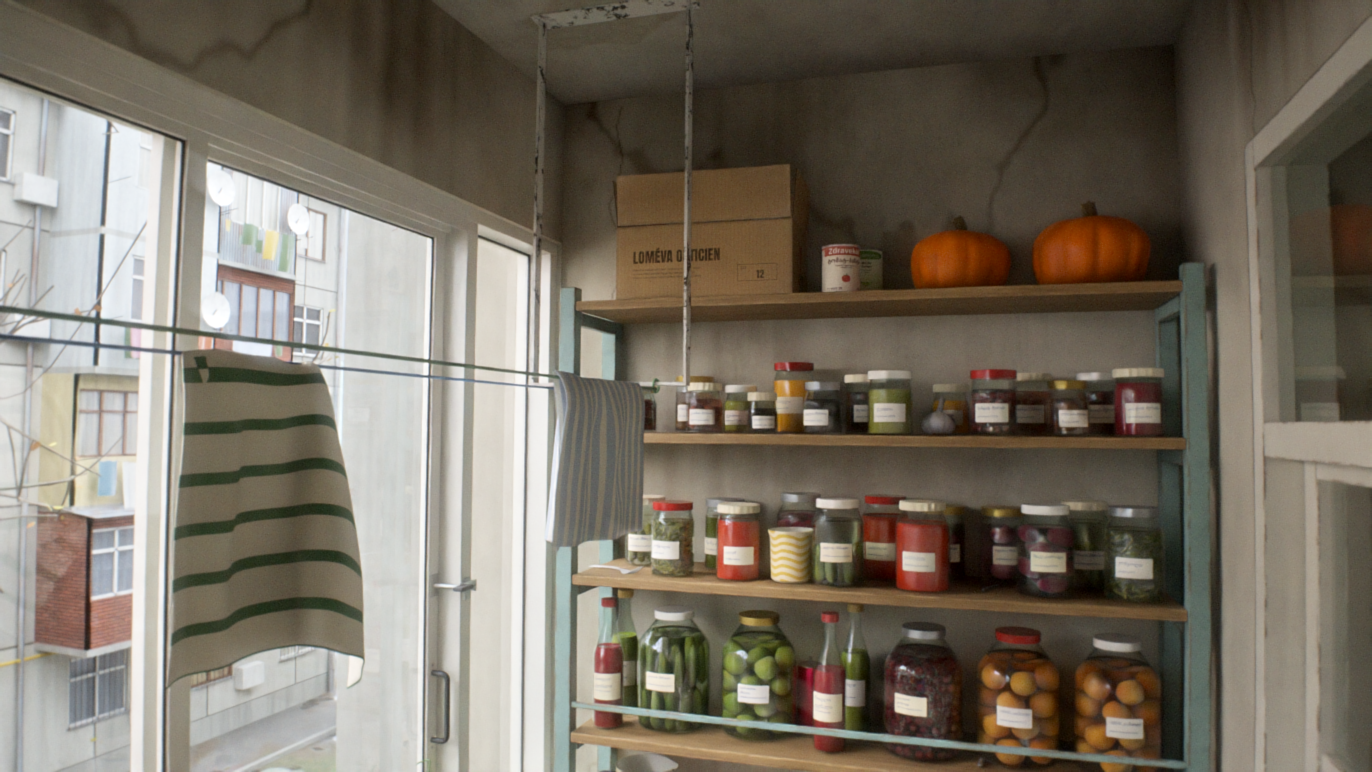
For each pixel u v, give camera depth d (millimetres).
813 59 1870
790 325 1957
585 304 1823
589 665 2056
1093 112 1790
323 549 927
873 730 1807
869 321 1905
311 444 962
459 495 1729
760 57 1863
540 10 1653
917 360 1871
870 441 1636
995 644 1793
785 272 1734
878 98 1924
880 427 1662
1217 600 1481
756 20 1690
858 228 1923
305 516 940
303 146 1315
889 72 1920
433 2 1617
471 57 1744
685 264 1570
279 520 946
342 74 1379
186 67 1094
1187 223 1676
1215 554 1496
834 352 1924
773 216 1747
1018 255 1820
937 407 1761
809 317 1913
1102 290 1529
